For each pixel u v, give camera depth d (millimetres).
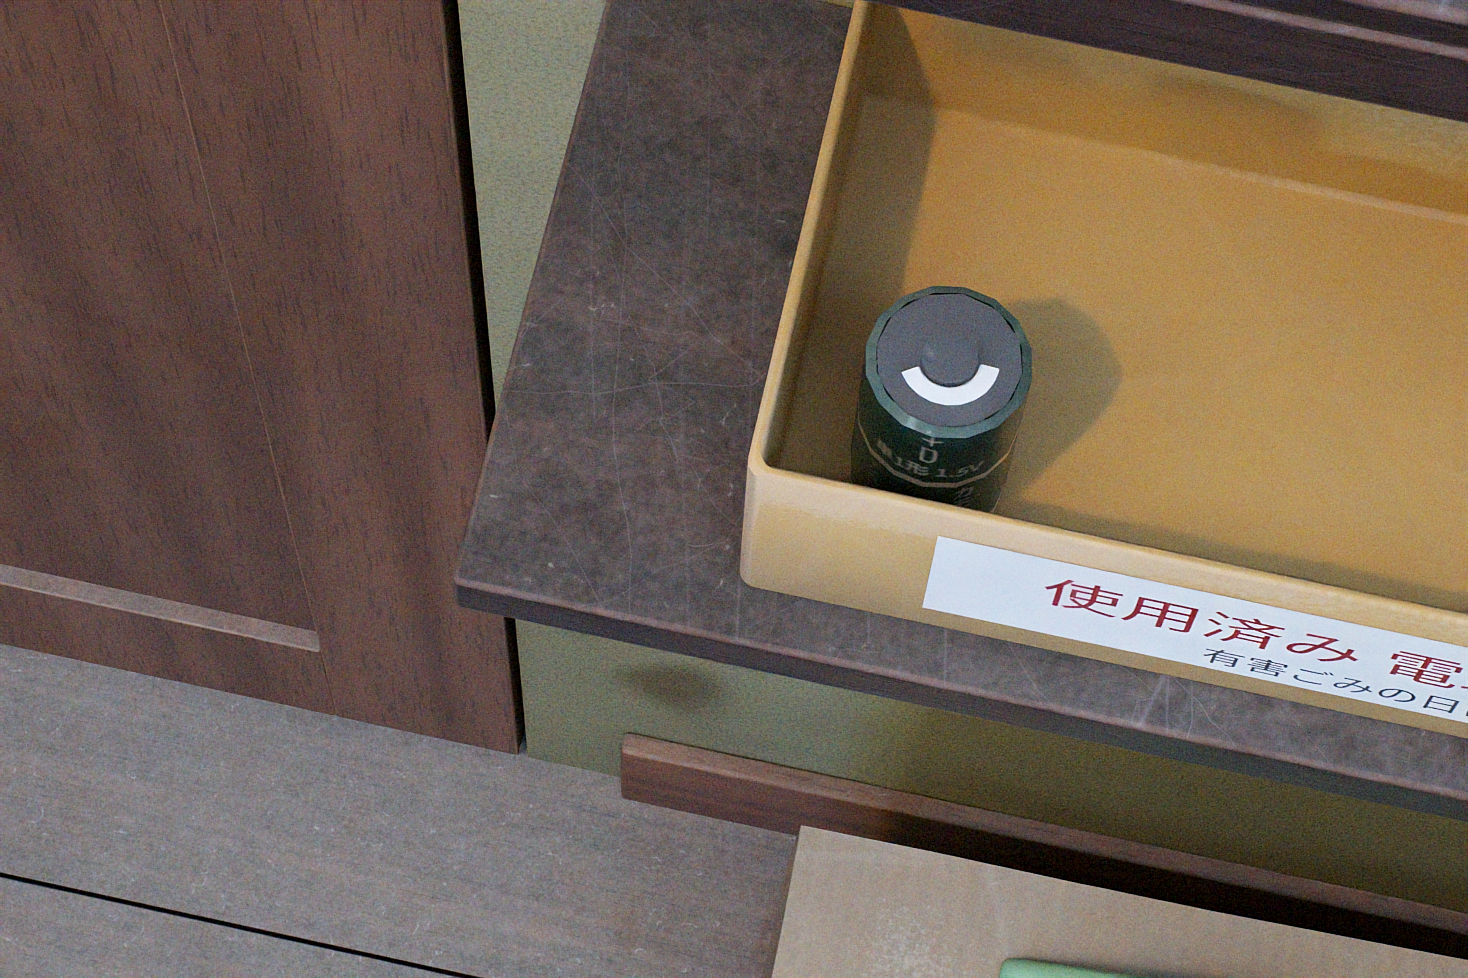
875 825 1314
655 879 1340
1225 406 743
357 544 1169
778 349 679
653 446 737
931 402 674
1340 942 1135
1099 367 745
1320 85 450
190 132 927
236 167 922
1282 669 701
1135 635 701
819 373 742
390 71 854
